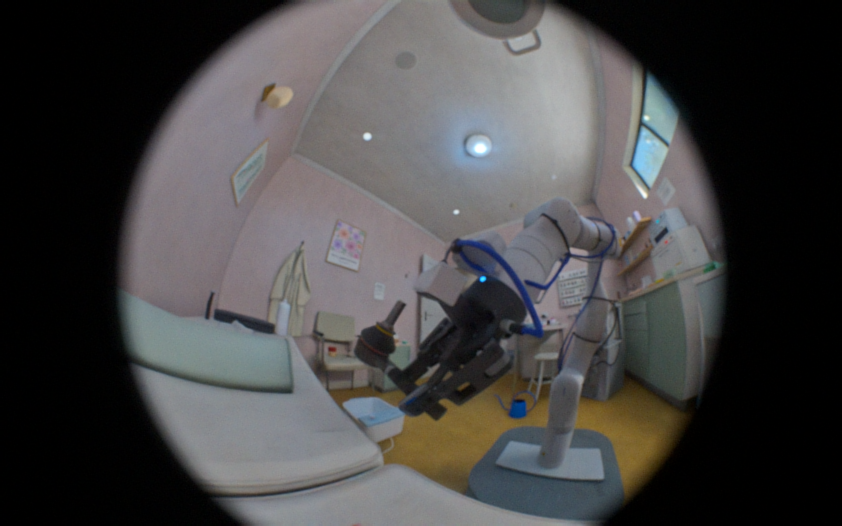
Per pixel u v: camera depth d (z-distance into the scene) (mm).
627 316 726
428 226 3079
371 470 77
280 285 1129
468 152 1495
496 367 97
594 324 239
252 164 573
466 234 3267
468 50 401
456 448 595
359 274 1954
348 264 1839
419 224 3026
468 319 153
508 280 144
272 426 81
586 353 258
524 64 382
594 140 735
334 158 1533
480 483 183
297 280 1295
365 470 82
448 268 118
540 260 149
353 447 103
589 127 636
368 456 97
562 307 1802
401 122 1182
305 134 1088
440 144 1449
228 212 559
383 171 1844
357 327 1786
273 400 132
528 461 210
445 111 1044
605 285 1355
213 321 349
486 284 153
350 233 1920
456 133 1288
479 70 569
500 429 723
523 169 1573
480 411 1056
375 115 1074
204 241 367
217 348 104
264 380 148
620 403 345
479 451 536
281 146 886
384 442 642
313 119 944
